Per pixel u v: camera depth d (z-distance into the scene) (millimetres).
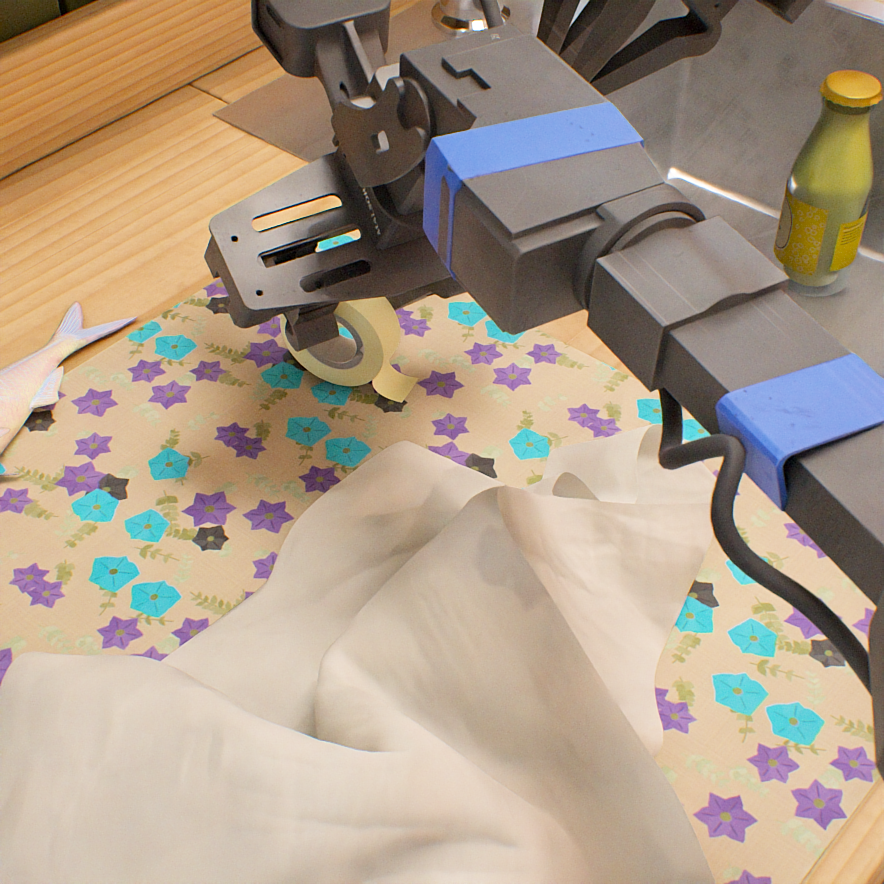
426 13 1000
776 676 587
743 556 391
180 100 919
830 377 401
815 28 1025
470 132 461
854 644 391
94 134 890
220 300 767
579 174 449
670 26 659
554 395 711
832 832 535
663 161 1149
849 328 1015
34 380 698
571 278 446
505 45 498
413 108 499
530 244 429
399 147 513
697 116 1124
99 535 643
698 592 619
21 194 842
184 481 668
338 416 700
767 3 625
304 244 609
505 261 433
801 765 556
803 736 566
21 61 824
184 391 714
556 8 672
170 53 908
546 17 676
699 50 659
